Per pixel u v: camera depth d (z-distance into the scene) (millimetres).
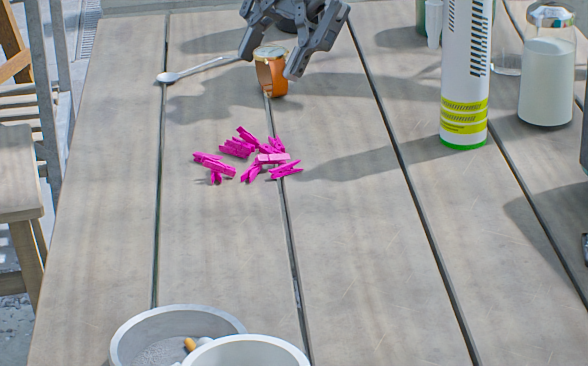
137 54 1418
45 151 2261
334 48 1408
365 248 978
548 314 877
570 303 890
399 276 936
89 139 1198
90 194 1086
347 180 1092
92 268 965
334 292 918
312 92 1286
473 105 1119
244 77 1337
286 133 1191
